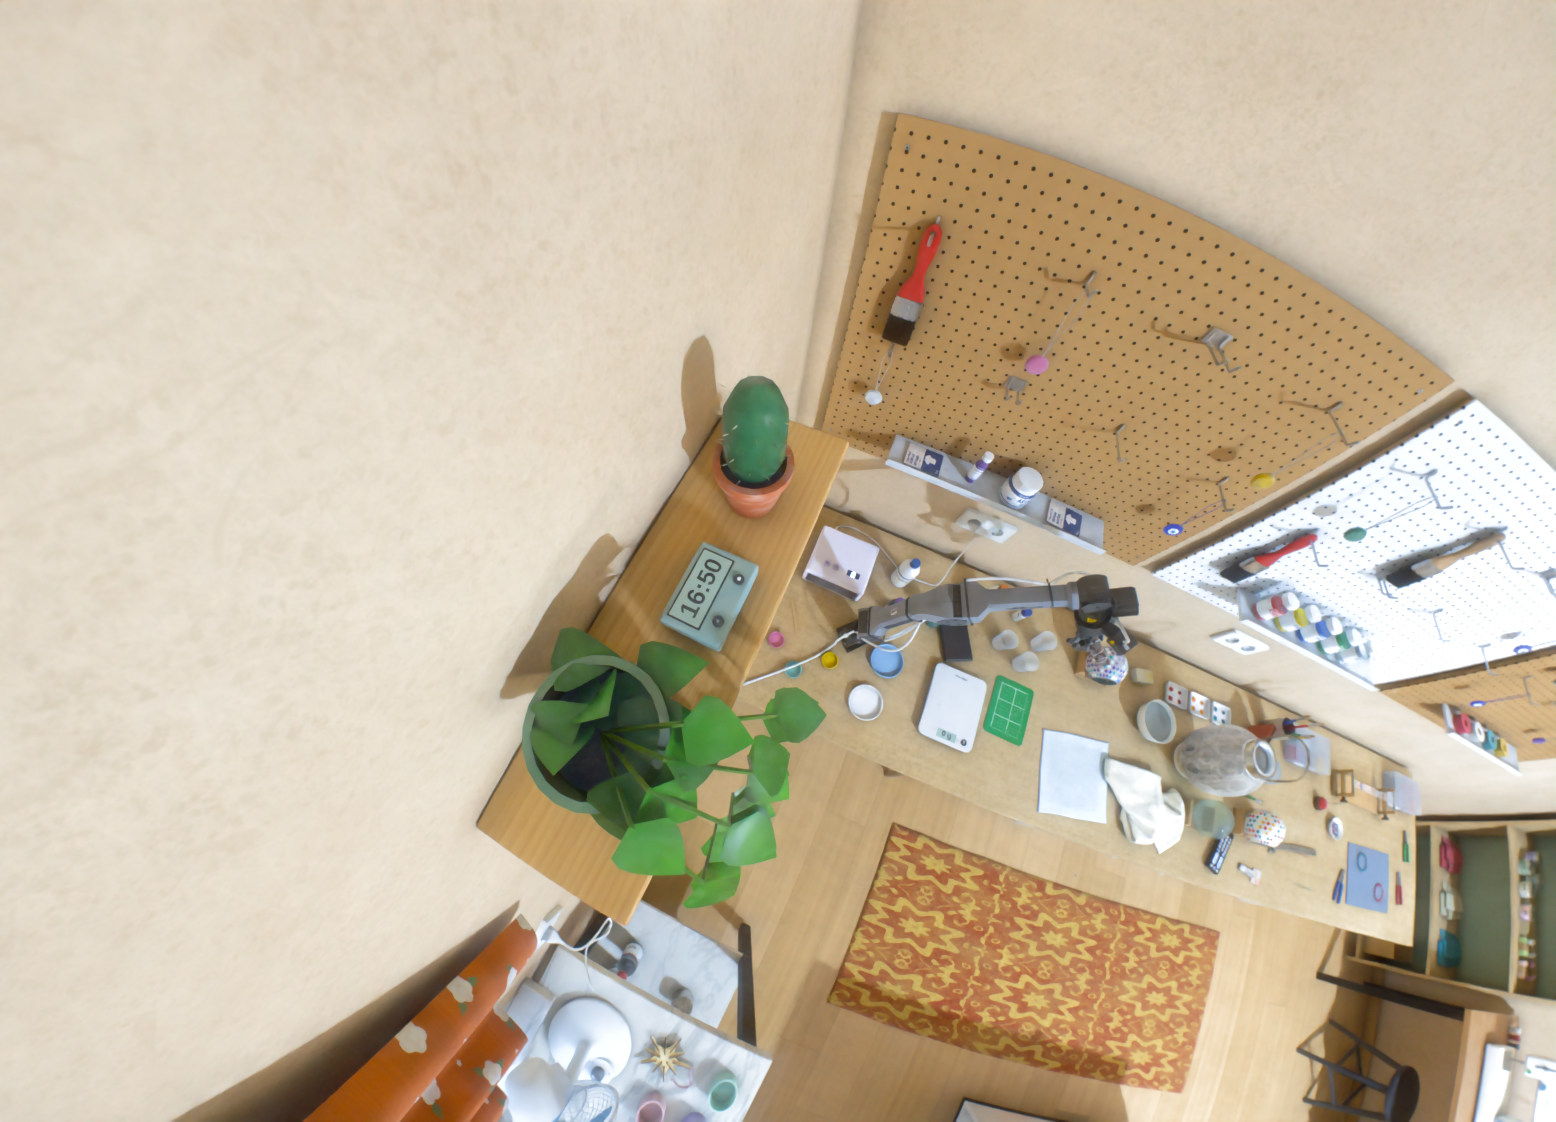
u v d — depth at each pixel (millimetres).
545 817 353
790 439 542
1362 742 960
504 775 369
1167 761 1015
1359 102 201
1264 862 848
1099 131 380
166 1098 89
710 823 1622
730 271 405
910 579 1202
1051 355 642
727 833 293
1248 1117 843
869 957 1378
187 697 110
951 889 1479
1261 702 1066
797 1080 1176
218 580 114
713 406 521
